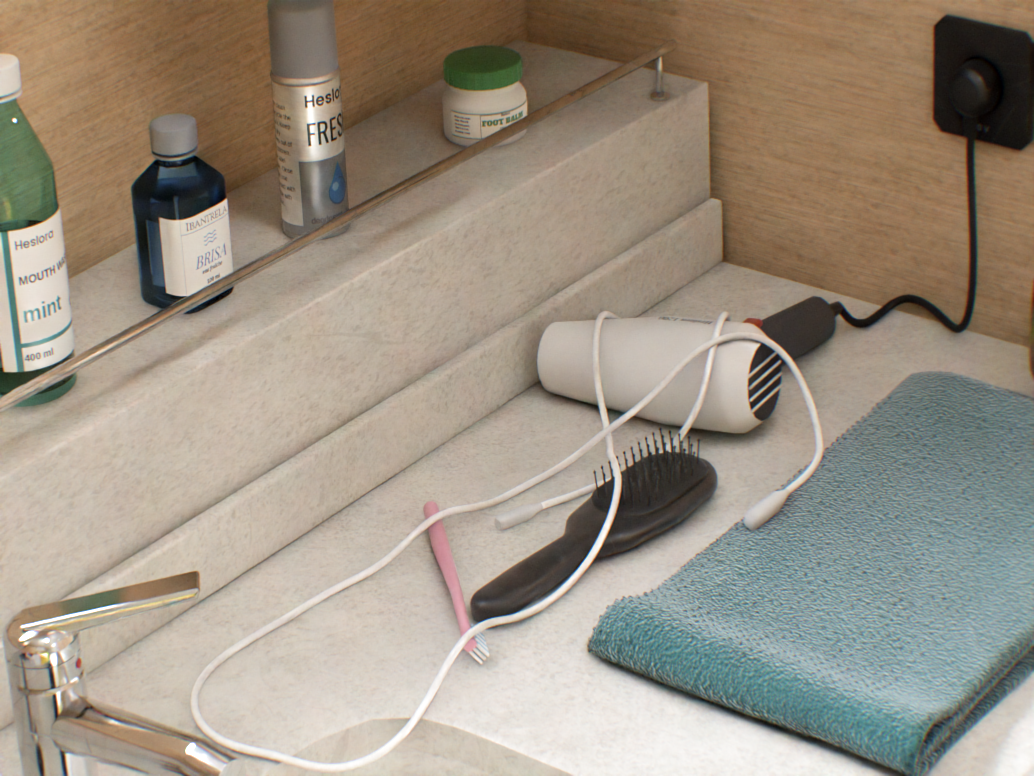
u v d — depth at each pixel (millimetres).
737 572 1607
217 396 1653
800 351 1890
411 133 1964
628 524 1679
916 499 1675
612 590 1643
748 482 1754
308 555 1709
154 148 1678
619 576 1658
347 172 1903
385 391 1787
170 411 1621
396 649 1599
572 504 1745
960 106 1858
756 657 1500
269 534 1702
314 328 1713
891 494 1683
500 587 1620
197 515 1662
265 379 1686
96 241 1789
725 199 2078
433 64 2062
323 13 1738
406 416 1790
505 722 1520
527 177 1872
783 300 2004
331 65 1756
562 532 1712
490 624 1584
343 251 1777
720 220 2057
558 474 1783
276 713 1545
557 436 1832
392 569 1685
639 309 1992
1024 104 1847
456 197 1848
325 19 1741
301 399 1719
